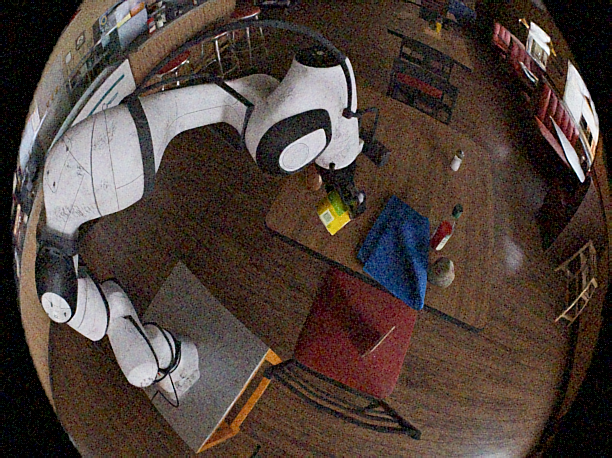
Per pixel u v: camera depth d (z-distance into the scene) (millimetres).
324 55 285
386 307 924
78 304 237
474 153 911
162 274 1438
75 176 142
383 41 3031
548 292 1325
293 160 330
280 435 1053
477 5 4825
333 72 281
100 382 996
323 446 1026
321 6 3874
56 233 142
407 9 4464
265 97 315
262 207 1671
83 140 144
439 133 948
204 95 309
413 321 907
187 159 1885
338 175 451
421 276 624
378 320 899
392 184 809
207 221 1620
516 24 3041
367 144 465
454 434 977
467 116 2280
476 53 3615
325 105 312
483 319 597
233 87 338
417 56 2887
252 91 328
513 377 1069
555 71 1608
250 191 1729
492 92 2749
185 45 144
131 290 1368
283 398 1152
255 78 341
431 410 1082
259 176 1788
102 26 1491
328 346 860
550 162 1866
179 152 1928
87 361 1038
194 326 767
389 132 927
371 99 1026
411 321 903
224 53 2742
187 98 290
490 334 1254
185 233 1577
